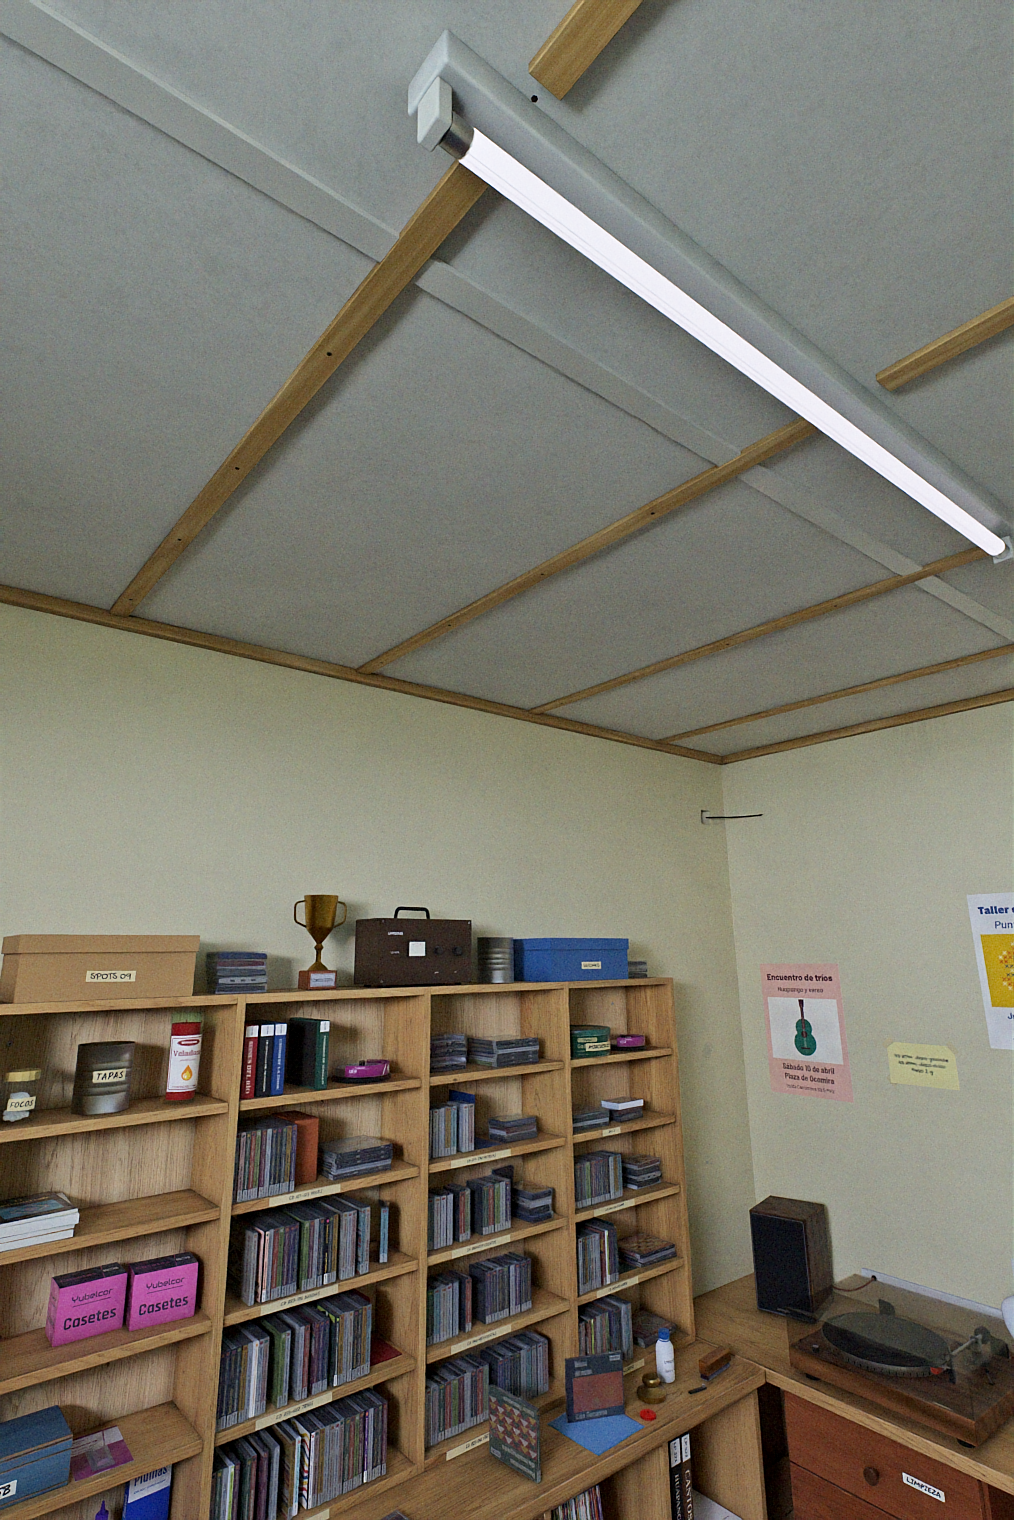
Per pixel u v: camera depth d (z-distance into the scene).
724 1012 2.859
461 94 0.682
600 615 1.813
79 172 0.785
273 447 1.205
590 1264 2.051
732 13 0.658
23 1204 1.419
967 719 2.458
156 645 1.839
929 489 1.215
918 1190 2.370
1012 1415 1.848
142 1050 1.647
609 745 2.757
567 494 1.335
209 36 0.671
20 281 0.909
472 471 1.269
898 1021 2.483
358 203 0.818
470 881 2.267
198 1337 1.509
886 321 0.978
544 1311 1.925
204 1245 1.552
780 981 2.810
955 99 0.726
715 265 0.882
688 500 1.337
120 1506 1.478
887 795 2.615
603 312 0.958
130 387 1.077
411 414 1.135
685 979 2.763
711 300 0.897
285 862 1.931
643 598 1.729
